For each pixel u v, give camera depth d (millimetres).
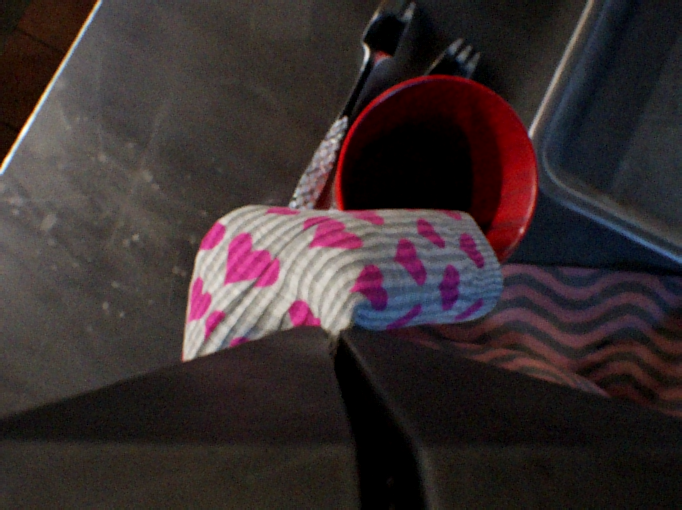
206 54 269
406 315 133
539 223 283
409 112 211
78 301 262
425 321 151
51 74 1063
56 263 261
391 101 191
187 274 267
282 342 77
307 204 268
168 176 267
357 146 200
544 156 262
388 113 201
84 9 1070
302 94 273
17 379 259
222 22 270
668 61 289
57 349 261
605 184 285
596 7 264
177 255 266
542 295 280
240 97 270
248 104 270
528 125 283
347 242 125
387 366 56
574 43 263
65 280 262
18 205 260
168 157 267
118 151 265
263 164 271
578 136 284
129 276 264
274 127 271
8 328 259
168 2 268
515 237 200
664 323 284
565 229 284
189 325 142
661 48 289
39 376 260
